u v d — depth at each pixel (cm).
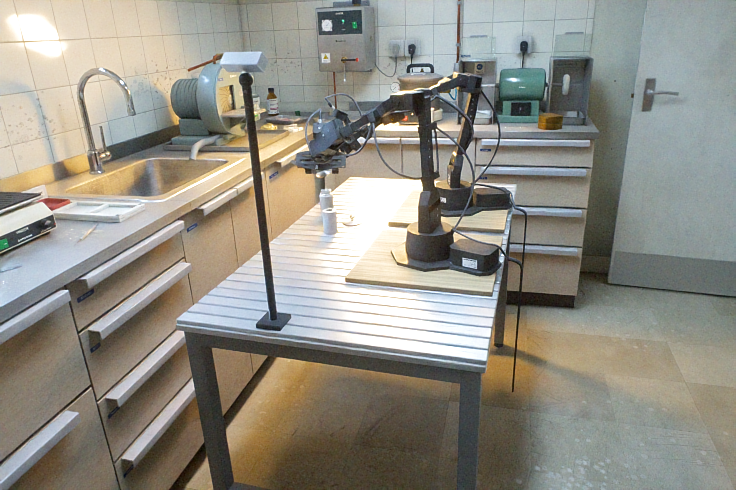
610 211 296.8
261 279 144.1
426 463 180.7
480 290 130.8
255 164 108.1
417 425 197.9
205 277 173.8
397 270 143.1
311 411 207.2
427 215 141.9
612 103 276.8
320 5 293.4
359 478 175.7
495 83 260.3
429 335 115.4
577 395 210.3
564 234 253.9
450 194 182.1
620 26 263.5
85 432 126.5
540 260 261.4
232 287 140.3
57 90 186.3
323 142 151.4
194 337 127.1
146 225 140.6
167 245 153.1
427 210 141.4
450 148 252.1
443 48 286.3
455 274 139.5
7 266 117.8
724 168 257.7
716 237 269.7
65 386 119.8
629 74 270.1
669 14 242.8
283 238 172.1
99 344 129.2
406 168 260.8
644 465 176.5
